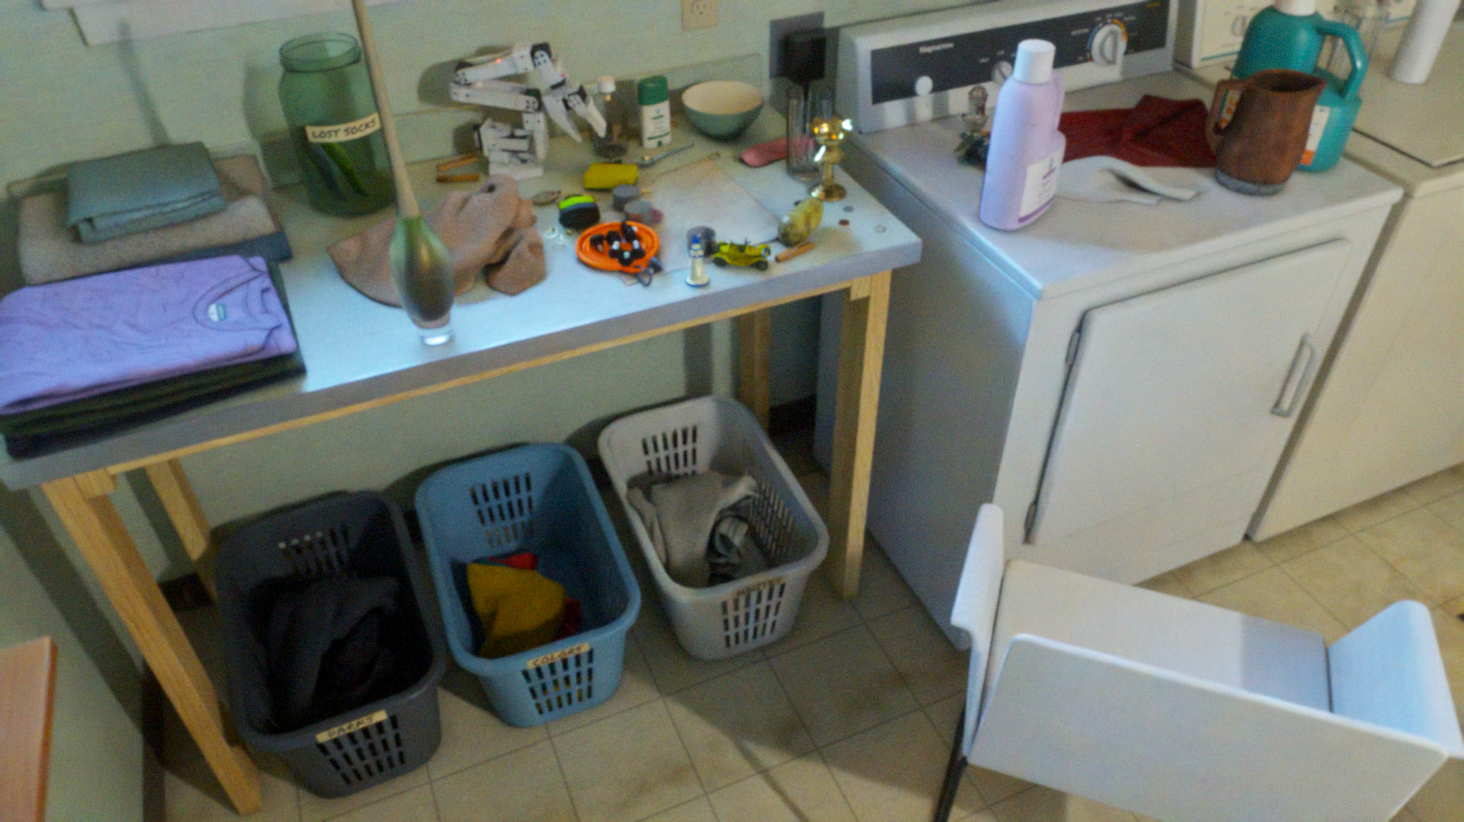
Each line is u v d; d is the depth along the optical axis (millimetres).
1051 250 1596
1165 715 1207
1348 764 1155
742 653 2140
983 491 1835
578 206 1635
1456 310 2059
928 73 1916
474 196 1565
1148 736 1254
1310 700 1511
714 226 1659
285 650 1894
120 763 1738
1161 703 1191
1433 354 2129
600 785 1915
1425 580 2274
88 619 1782
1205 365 1779
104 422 1275
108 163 1568
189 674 1644
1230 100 1828
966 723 1446
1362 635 1497
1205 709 1171
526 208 1618
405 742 1861
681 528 2072
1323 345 1954
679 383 2423
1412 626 1380
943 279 1770
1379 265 1863
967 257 1684
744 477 2199
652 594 2262
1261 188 1707
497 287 1519
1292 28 1703
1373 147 1856
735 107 1944
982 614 1393
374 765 1867
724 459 2419
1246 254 1689
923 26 1887
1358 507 2447
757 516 2330
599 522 2060
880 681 2084
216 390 1311
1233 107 1825
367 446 2176
